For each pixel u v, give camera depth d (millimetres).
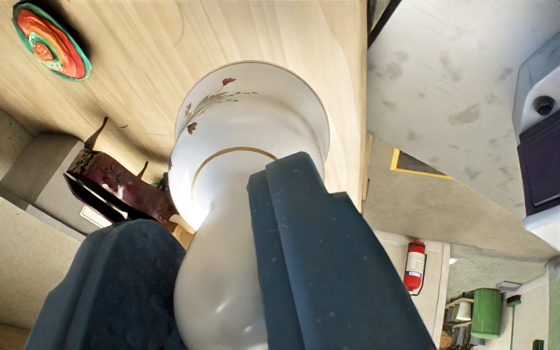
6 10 205
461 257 2409
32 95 354
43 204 380
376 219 2320
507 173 398
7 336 440
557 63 199
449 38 268
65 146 421
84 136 420
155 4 168
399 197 1913
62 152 415
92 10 185
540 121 252
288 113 88
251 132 81
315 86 190
